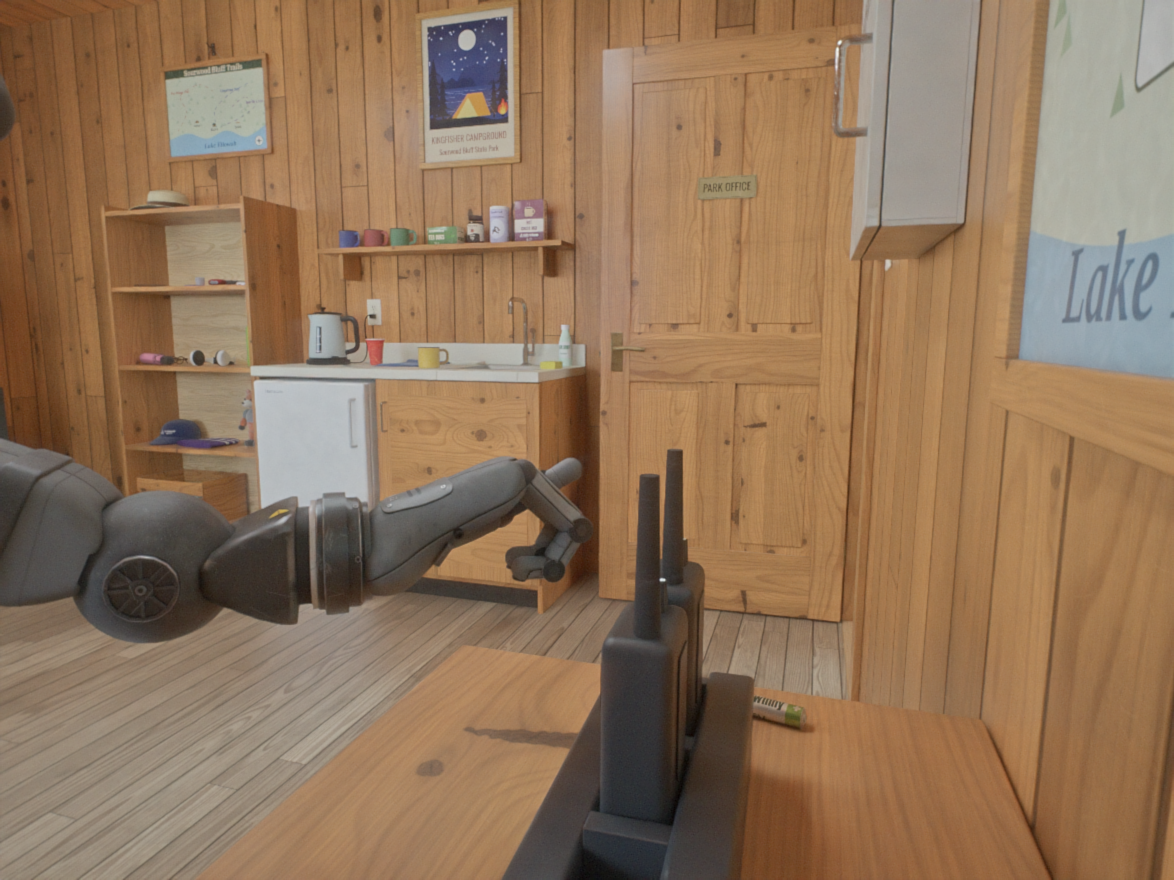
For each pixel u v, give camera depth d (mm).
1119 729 312
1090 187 336
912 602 933
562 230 3064
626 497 2803
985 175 627
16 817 1584
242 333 3618
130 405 3536
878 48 706
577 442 3051
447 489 409
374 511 408
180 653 2396
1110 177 313
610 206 2668
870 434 1628
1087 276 334
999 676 505
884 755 484
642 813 337
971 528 615
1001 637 505
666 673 326
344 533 375
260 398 2943
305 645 2460
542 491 433
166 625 352
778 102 2473
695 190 2585
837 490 2588
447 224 3218
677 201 2607
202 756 1814
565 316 3110
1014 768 460
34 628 2595
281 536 362
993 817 422
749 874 377
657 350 2694
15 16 3688
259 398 2945
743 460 2668
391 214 3294
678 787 362
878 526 1440
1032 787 423
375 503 2908
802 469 2616
